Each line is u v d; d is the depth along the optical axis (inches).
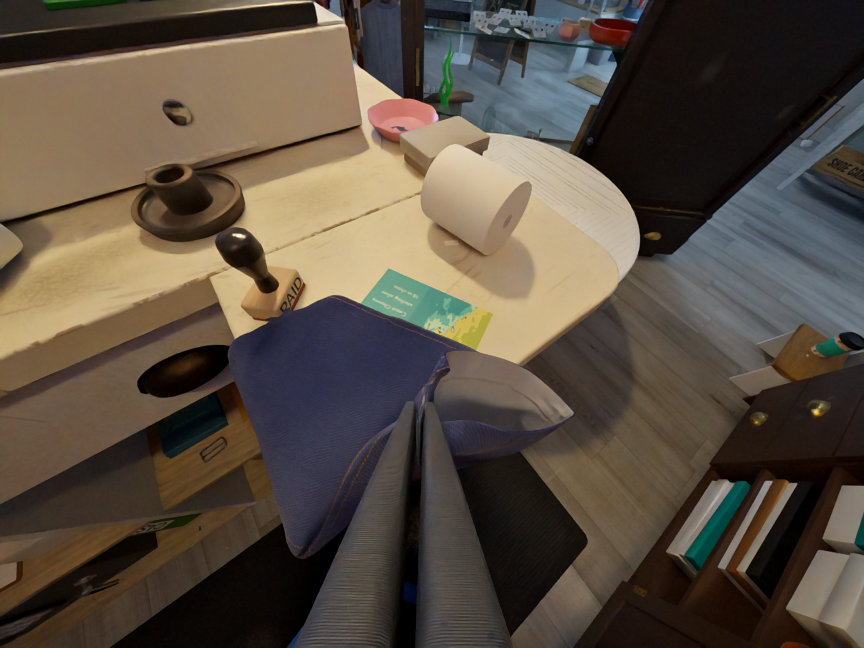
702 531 35.66
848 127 85.68
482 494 43.18
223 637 33.83
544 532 41.09
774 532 29.42
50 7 8.43
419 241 11.06
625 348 58.19
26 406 9.67
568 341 58.28
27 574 21.52
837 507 27.60
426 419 3.60
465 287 10.00
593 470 45.93
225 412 28.50
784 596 24.07
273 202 11.77
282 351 7.72
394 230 11.30
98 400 11.21
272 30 10.87
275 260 10.15
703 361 57.64
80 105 9.18
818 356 49.48
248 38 10.36
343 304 8.55
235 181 11.30
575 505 43.24
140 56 9.19
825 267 74.65
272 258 10.19
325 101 13.22
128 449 24.35
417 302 9.51
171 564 37.11
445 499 2.45
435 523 2.24
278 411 7.17
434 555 2.01
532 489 43.90
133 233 10.44
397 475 2.69
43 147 9.35
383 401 7.27
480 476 44.43
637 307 63.94
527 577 38.39
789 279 71.48
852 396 35.35
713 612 28.88
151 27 9.15
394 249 10.76
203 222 10.00
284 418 7.08
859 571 22.49
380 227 11.34
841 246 79.67
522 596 37.36
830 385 39.64
